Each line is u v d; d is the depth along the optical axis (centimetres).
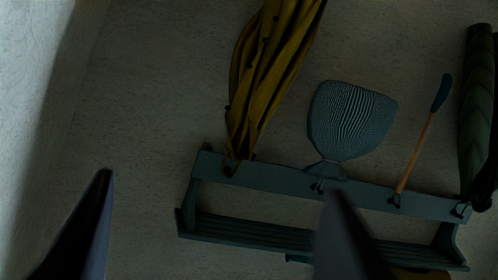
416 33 151.2
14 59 55.1
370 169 160.4
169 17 133.3
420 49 153.0
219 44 138.6
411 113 158.4
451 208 161.0
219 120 144.6
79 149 137.5
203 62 139.0
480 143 139.9
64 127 123.8
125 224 146.7
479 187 148.9
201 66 139.2
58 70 88.2
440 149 164.9
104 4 117.8
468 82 143.3
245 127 128.4
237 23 138.0
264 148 150.0
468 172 147.1
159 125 141.0
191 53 137.5
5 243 81.2
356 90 135.8
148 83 137.1
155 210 147.6
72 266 6.6
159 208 147.7
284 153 151.9
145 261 151.4
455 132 164.6
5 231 79.0
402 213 156.5
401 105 156.7
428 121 145.7
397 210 155.7
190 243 153.1
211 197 150.5
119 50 132.7
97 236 7.7
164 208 148.1
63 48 85.3
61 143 127.3
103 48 131.6
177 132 142.7
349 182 148.6
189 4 133.6
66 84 103.9
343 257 8.4
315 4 119.1
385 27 148.3
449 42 154.8
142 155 142.2
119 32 131.4
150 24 132.7
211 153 136.4
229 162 138.2
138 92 137.1
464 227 177.6
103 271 8.9
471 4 153.0
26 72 63.6
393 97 155.3
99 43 130.9
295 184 144.6
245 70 127.8
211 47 138.3
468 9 153.3
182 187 147.6
